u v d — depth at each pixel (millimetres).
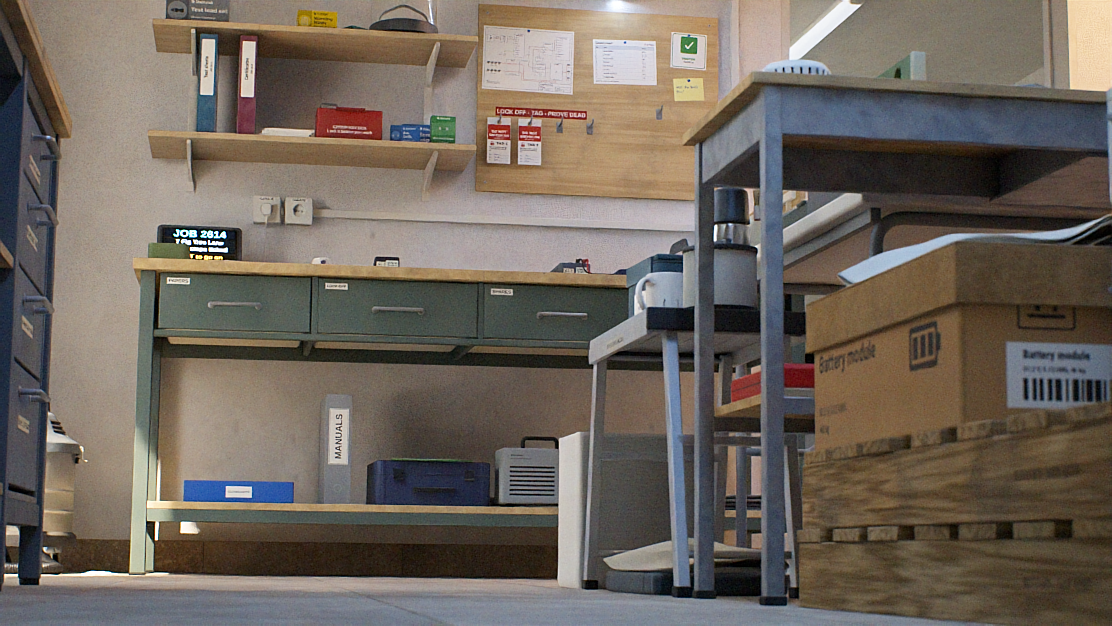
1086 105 2814
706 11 6132
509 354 5794
